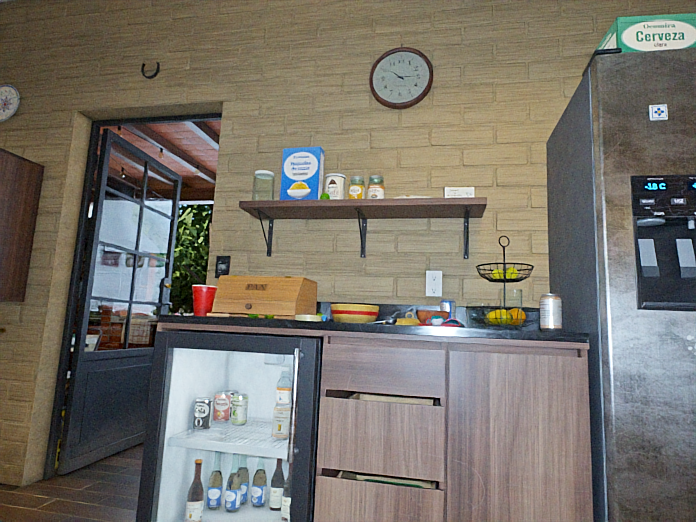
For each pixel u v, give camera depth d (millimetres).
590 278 1382
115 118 2718
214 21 2535
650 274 1291
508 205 2040
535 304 1951
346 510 1391
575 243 1542
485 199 1826
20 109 2731
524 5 2170
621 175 1291
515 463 1314
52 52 2749
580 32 2093
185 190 5788
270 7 2471
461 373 1383
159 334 1567
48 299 2475
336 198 2044
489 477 1322
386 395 1940
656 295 1312
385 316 2054
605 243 1273
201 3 2571
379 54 2291
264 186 2309
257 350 1484
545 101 2081
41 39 2784
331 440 1433
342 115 2283
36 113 2704
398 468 1378
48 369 2479
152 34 2611
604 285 1263
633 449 1180
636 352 1214
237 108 2414
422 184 2139
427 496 1349
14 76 2784
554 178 1844
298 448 1406
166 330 1644
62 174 2590
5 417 2416
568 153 1644
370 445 1406
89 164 2716
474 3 2226
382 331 1453
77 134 2652
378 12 2329
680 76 1300
